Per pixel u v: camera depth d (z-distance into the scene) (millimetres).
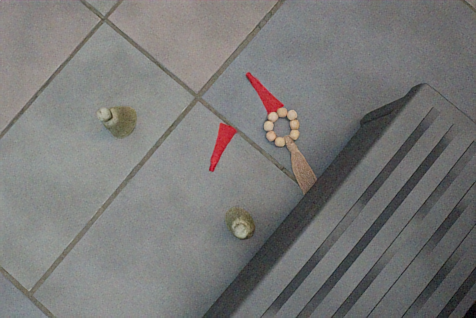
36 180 570
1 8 590
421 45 581
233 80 579
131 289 558
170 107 577
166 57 581
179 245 562
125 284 558
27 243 564
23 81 581
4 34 586
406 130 381
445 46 580
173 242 562
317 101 576
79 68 582
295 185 567
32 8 589
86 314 556
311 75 579
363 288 369
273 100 573
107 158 572
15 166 572
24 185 570
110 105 578
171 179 569
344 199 377
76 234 564
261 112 575
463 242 371
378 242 373
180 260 560
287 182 567
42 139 575
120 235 564
